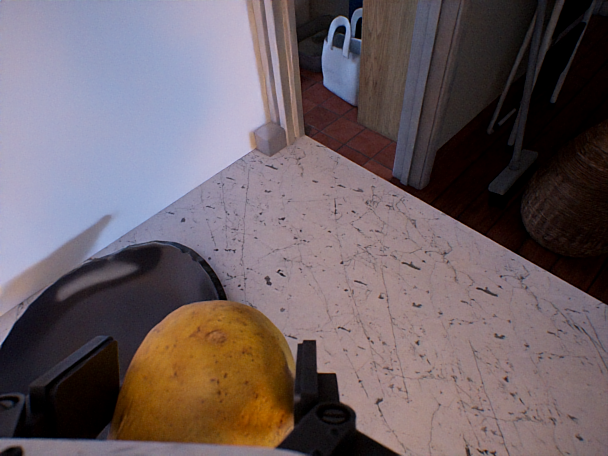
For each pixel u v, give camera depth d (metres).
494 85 1.567
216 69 0.523
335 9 2.432
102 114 0.447
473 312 0.435
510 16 1.316
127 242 0.549
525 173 1.493
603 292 1.214
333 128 1.878
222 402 0.130
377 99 1.703
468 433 0.360
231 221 0.556
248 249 0.521
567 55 1.544
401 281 0.468
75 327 0.446
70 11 0.374
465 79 1.325
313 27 2.444
